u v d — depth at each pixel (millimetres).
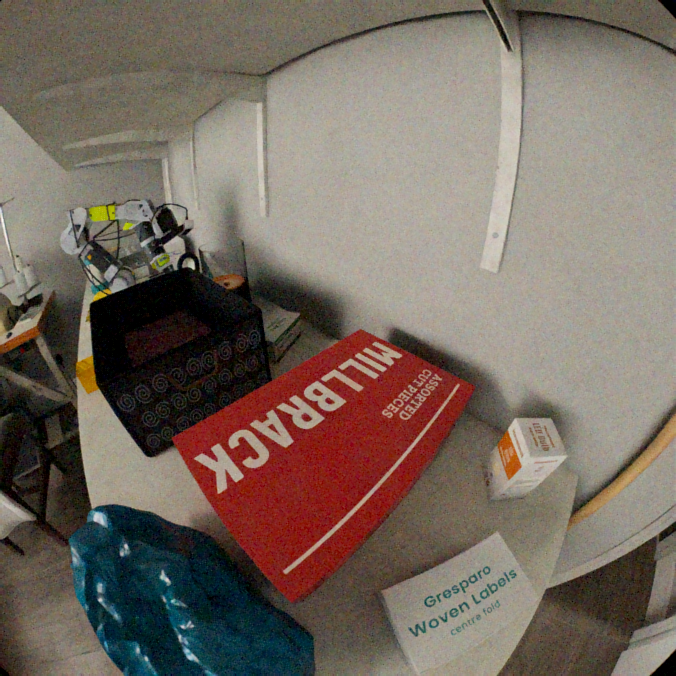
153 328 507
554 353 294
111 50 162
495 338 359
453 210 333
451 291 387
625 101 92
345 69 326
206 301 593
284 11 194
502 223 281
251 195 675
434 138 301
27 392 935
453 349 422
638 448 201
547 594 483
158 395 321
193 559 160
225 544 252
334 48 313
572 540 307
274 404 308
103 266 556
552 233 245
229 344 387
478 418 428
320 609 193
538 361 316
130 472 314
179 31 189
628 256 177
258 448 255
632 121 100
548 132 191
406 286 446
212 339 361
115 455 332
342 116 382
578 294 245
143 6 101
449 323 411
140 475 313
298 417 292
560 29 91
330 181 468
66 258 1038
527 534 238
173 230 627
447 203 334
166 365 318
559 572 335
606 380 238
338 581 223
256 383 462
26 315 693
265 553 166
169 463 341
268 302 804
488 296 345
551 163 208
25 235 783
